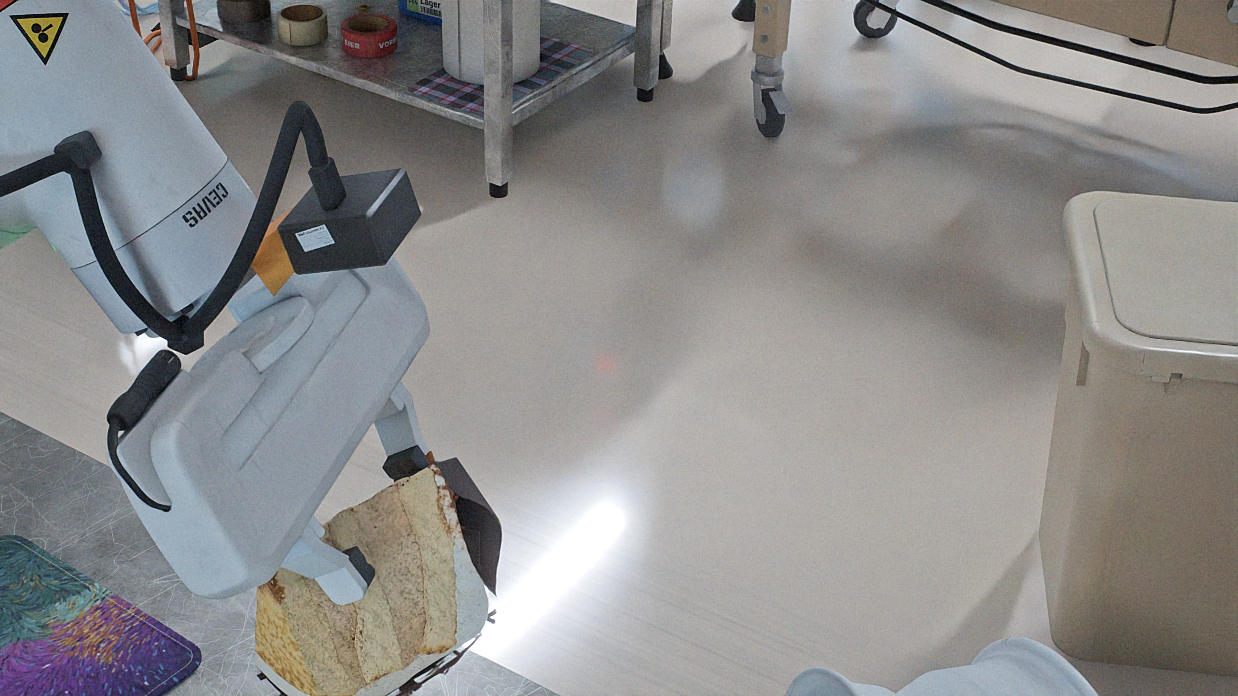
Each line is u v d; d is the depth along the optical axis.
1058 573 2.369
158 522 0.696
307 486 0.738
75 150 0.675
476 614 0.822
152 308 0.704
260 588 0.770
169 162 0.704
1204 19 2.982
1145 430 2.132
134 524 1.306
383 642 0.791
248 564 0.695
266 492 0.716
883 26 4.007
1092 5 3.080
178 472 0.683
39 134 0.684
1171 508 2.200
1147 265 2.199
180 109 0.717
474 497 0.832
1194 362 2.043
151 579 1.256
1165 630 2.323
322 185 0.694
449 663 0.815
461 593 0.818
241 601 1.241
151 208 0.701
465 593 0.819
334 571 0.758
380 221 0.694
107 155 0.691
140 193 0.698
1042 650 1.673
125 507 1.321
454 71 3.426
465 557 0.819
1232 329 2.083
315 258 0.703
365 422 0.785
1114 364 2.064
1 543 1.279
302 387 0.757
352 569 0.759
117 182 0.694
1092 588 2.297
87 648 1.194
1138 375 2.087
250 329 0.763
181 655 1.191
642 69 3.683
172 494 0.688
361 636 0.784
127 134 0.693
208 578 0.702
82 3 0.687
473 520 0.840
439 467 0.827
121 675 1.174
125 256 0.705
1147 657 2.356
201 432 0.695
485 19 3.168
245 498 0.705
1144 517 2.213
